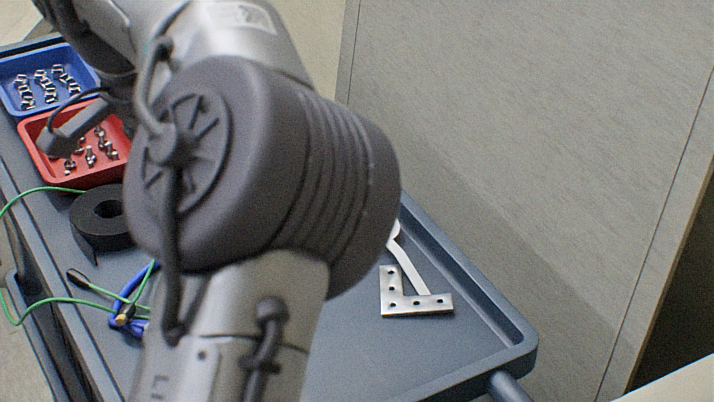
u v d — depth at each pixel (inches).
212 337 15.05
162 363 15.46
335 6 66.54
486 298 35.60
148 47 17.28
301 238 15.43
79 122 24.59
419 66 46.36
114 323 35.32
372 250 16.35
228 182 14.78
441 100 45.43
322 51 70.57
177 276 15.13
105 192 39.71
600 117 36.89
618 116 36.09
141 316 35.59
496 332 35.31
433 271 37.57
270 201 14.80
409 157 48.81
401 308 35.88
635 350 37.96
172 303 15.14
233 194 14.65
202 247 14.92
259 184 14.61
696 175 33.56
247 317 15.07
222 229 14.73
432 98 46.01
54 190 40.52
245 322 15.06
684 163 33.90
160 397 15.25
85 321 35.74
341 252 16.09
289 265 15.35
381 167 16.37
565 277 40.59
